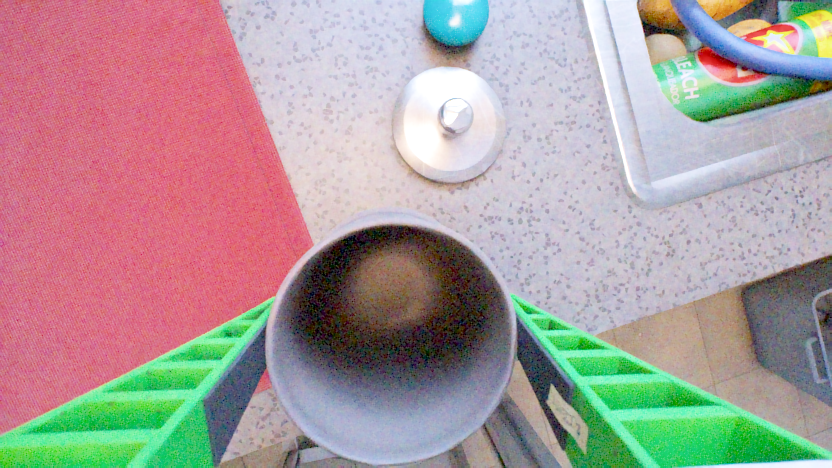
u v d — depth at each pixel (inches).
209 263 8.12
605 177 9.17
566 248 9.12
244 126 8.12
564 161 9.04
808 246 9.90
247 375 3.89
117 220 7.88
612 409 3.39
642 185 9.13
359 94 8.43
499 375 4.73
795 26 11.87
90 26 7.71
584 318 9.23
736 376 50.30
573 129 9.04
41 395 7.82
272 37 8.18
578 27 8.97
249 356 3.95
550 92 8.94
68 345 7.85
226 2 8.04
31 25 7.58
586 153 9.10
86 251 7.83
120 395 3.05
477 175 8.62
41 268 7.74
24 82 7.60
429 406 5.60
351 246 7.89
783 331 44.83
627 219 9.28
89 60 7.73
